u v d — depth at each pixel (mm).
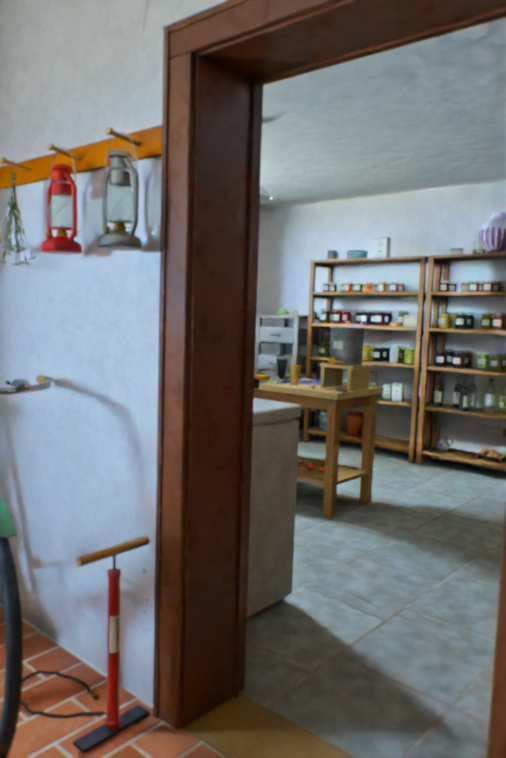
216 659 1963
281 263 6645
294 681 2141
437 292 5162
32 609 2443
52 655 2254
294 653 2318
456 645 2410
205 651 1921
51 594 2343
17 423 2436
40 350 2294
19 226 2177
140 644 2000
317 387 4032
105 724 1870
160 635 1895
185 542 1827
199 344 1782
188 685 1878
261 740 1839
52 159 2129
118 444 2016
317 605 2706
